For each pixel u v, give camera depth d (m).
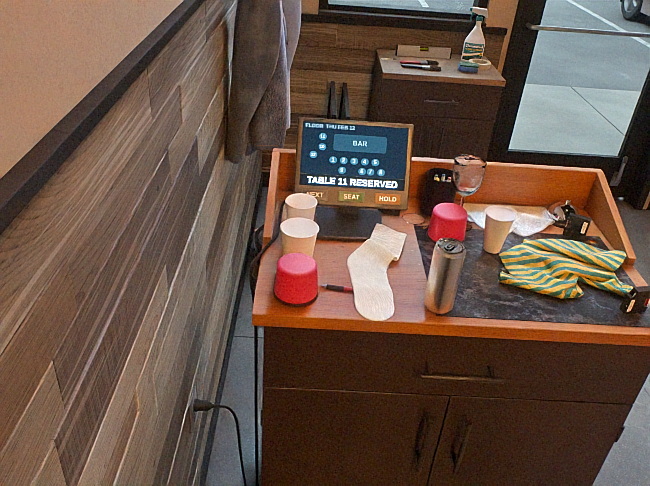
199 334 1.672
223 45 1.789
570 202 1.540
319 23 3.163
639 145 3.675
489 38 3.205
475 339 1.165
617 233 1.379
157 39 0.996
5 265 0.554
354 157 1.363
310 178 1.364
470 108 2.962
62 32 0.674
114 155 0.848
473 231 1.413
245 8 1.720
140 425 1.075
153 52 0.966
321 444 1.338
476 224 1.445
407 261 1.288
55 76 0.662
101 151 0.794
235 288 2.552
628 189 3.834
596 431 1.312
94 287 0.800
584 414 1.282
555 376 1.220
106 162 0.816
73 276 0.725
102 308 0.837
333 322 1.116
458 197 1.533
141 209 1.008
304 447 1.344
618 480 2.046
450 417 1.288
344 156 1.362
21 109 0.589
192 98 1.367
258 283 1.185
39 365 0.639
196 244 1.532
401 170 1.369
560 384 1.233
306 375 1.220
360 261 1.269
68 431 0.726
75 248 0.726
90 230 0.774
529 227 1.444
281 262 1.125
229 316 2.390
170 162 1.199
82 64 0.738
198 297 1.622
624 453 2.145
